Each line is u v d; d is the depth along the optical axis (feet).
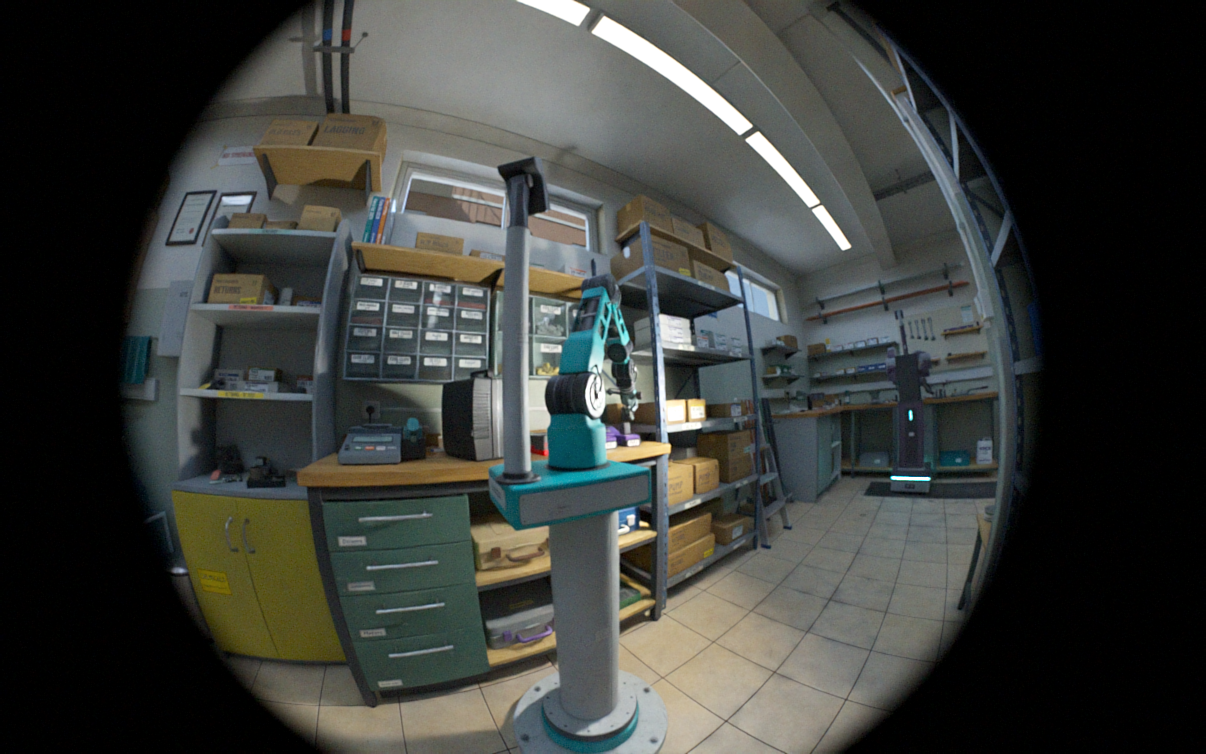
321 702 1.451
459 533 2.599
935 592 2.136
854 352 10.493
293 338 3.308
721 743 1.447
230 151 2.526
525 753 1.461
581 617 1.891
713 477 5.077
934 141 1.315
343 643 1.788
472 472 2.700
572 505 1.776
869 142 4.299
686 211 8.295
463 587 2.513
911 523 4.419
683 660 2.810
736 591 4.178
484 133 5.198
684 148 5.868
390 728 1.489
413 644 2.121
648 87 4.292
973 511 3.437
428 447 4.093
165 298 2.060
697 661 2.745
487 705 2.133
